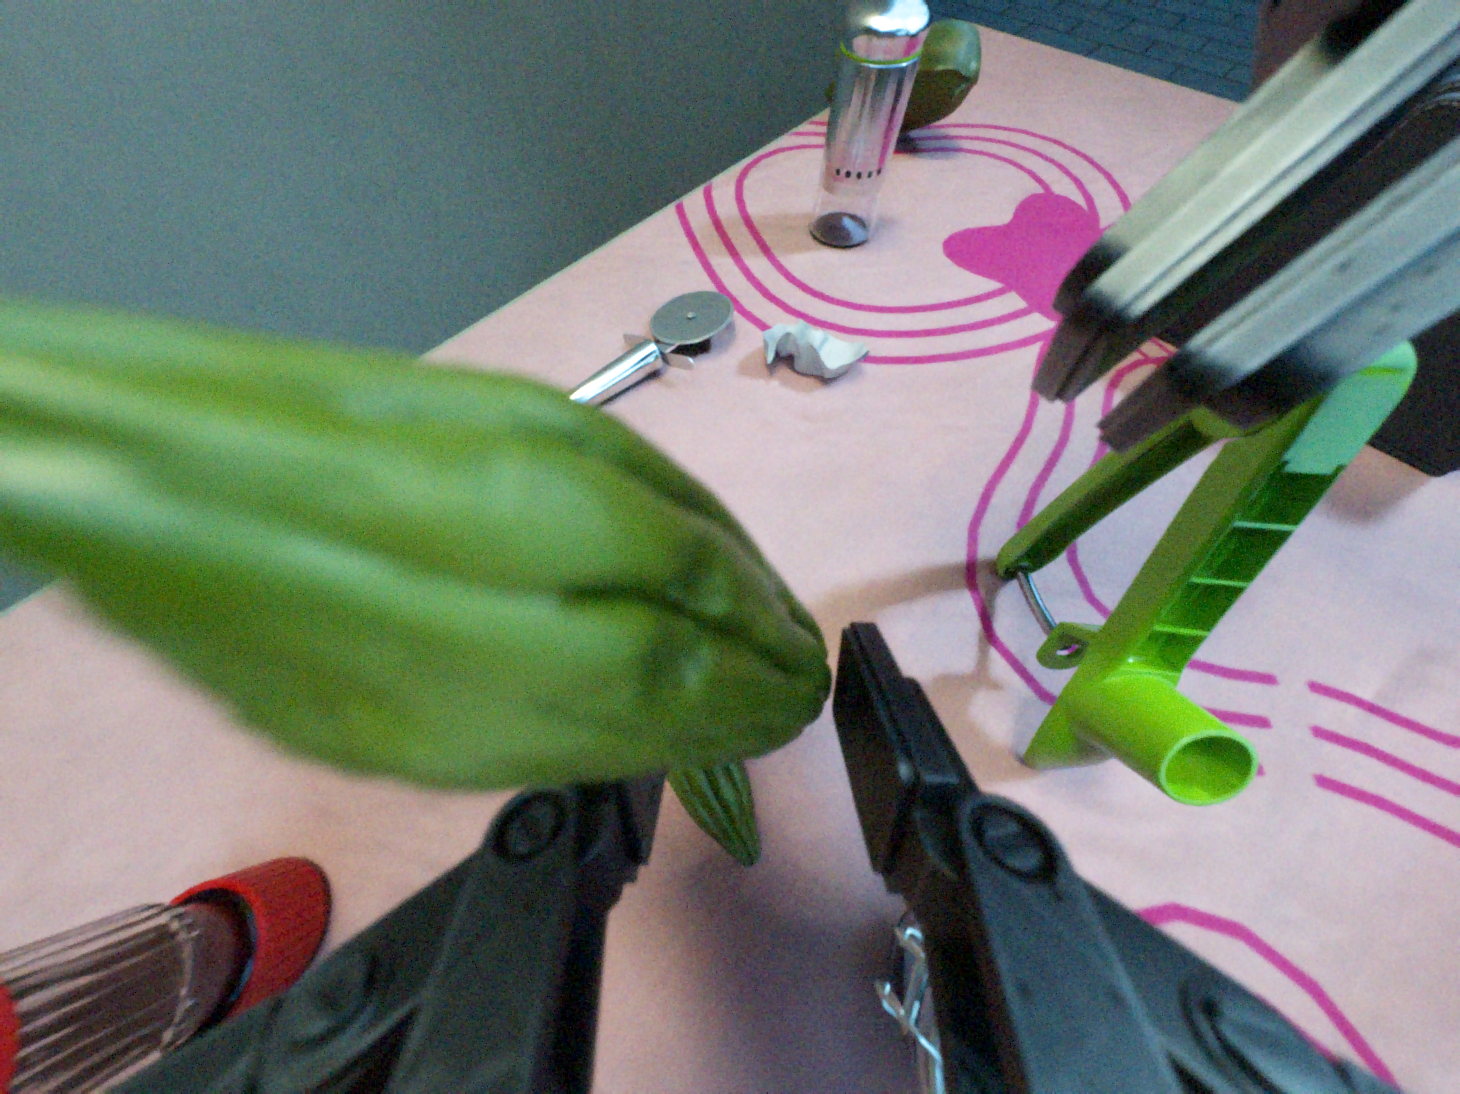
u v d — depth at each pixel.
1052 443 0.248
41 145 0.365
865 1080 0.145
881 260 0.318
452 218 0.611
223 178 0.445
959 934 0.052
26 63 0.340
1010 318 0.290
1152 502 0.231
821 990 0.154
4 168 0.360
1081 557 0.219
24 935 0.167
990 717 0.190
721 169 0.894
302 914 0.157
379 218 0.554
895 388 0.268
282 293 0.533
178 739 0.195
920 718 0.062
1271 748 0.182
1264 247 0.061
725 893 0.167
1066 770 0.181
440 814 0.180
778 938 0.161
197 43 0.386
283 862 0.167
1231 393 0.053
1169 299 0.052
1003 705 0.191
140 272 0.445
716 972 0.157
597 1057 0.149
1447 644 0.197
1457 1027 0.146
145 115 0.391
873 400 0.264
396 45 0.471
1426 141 0.174
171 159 0.415
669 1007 0.154
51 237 0.396
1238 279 0.236
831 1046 0.148
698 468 0.247
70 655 0.212
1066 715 0.149
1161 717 0.121
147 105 0.388
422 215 0.584
